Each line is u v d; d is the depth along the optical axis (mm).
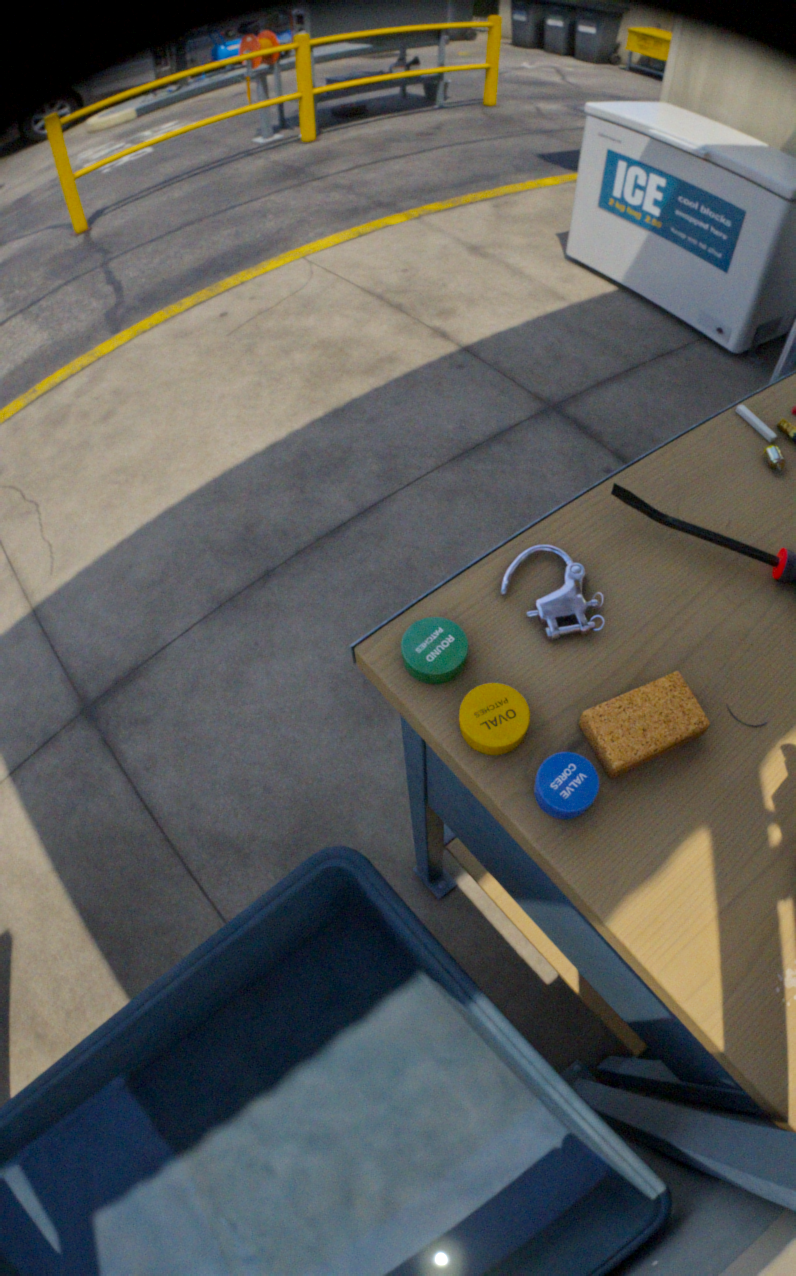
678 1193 694
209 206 2724
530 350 2174
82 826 1538
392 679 691
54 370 2172
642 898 623
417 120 3327
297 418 2015
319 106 3571
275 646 1718
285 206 2672
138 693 1664
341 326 2209
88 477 1932
